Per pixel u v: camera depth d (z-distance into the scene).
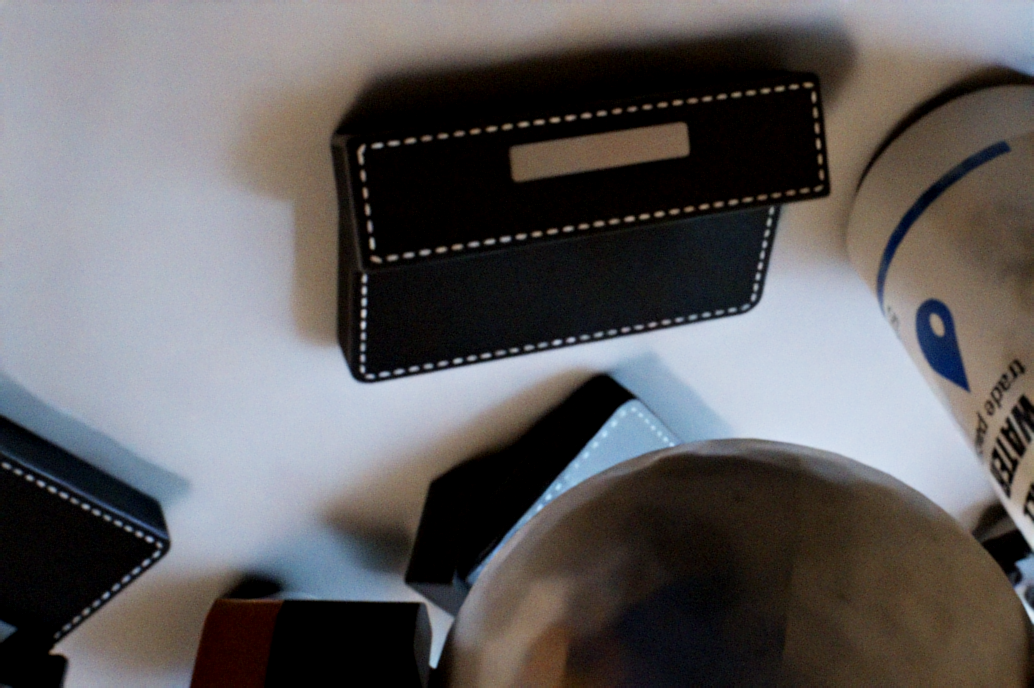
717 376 0.487
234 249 0.393
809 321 0.487
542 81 0.398
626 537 0.117
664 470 0.123
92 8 0.341
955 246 0.427
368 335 0.409
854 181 0.459
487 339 0.425
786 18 0.415
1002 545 0.573
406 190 0.376
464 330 0.420
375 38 0.373
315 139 0.383
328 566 0.473
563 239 0.392
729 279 0.445
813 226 0.464
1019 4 0.442
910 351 0.445
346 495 0.458
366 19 0.369
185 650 0.472
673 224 0.425
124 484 0.422
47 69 0.345
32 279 0.376
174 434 0.421
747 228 0.436
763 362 0.491
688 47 0.409
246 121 0.373
